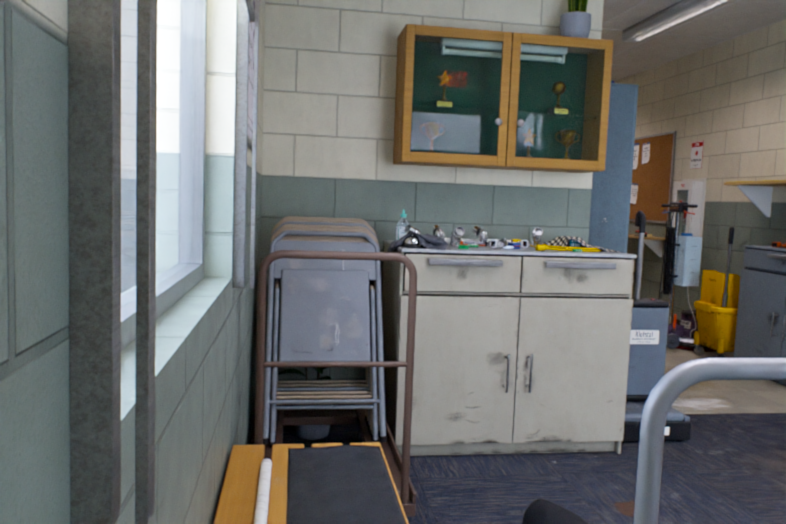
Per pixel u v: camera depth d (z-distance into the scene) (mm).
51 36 416
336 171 3204
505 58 3014
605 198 3729
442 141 3247
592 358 2900
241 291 2050
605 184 3722
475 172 3310
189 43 1538
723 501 2532
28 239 388
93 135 453
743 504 2512
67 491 468
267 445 2454
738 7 4685
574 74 3318
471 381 2825
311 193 3196
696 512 2430
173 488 905
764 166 5097
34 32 389
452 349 2799
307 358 2536
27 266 387
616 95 3683
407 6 3183
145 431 476
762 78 5142
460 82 3234
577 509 2418
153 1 457
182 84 1492
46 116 411
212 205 1679
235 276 1731
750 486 2682
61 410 451
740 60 5403
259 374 1915
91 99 450
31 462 400
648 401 690
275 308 2598
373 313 2653
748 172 5275
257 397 1921
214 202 1679
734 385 4255
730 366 688
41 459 417
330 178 3203
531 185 3360
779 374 697
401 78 3037
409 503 2026
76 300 461
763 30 5144
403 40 3006
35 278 400
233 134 1670
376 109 3206
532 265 2820
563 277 2847
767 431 3373
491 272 2795
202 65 1606
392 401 2877
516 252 2804
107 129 454
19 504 384
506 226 3360
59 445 449
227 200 1683
